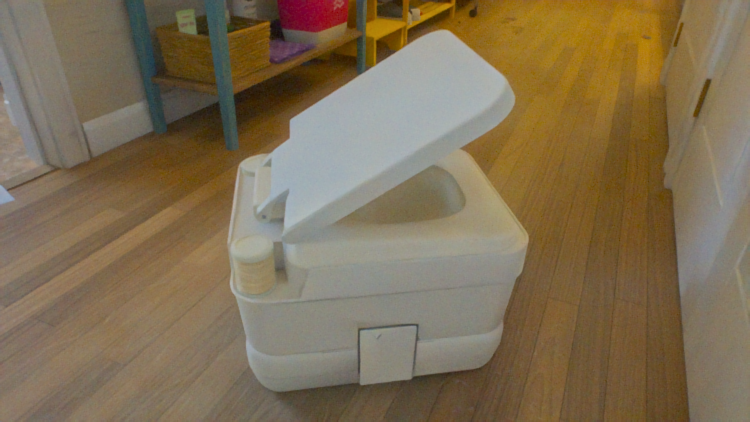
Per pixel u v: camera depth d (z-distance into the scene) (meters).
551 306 0.946
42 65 1.218
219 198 1.239
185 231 1.116
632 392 0.786
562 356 0.843
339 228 0.640
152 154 1.431
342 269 0.623
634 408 0.761
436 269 0.648
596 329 0.899
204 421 0.720
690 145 1.233
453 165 0.842
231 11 1.778
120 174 1.326
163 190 1.263
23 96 1.259
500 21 3.122
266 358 0.700
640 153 1.536
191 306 0.917
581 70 2.270
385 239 0.628
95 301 0.921
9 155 1.398
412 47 0.793
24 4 1.152
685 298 0.920
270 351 0.690
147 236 1.096
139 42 1.409
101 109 1.404
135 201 1.215
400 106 0.650
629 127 1.711
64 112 1.295
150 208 1.191
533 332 0.886
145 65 1.440
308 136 0.738
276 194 0.663
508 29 2.938
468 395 0.771
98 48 1.354
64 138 1.311
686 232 1.042
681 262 1.018
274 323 0.657
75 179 1.297
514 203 1.262
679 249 1.065
